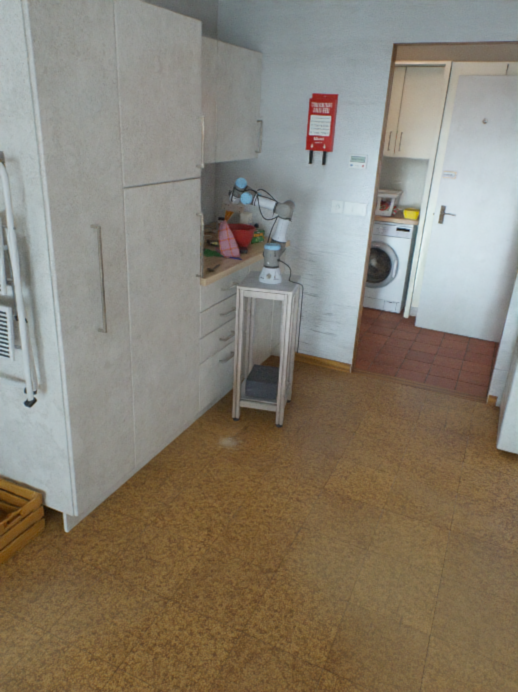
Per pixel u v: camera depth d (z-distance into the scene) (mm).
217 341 3177
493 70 4311
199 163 2613
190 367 2941
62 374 2058
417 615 2058
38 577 2138
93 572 2170
